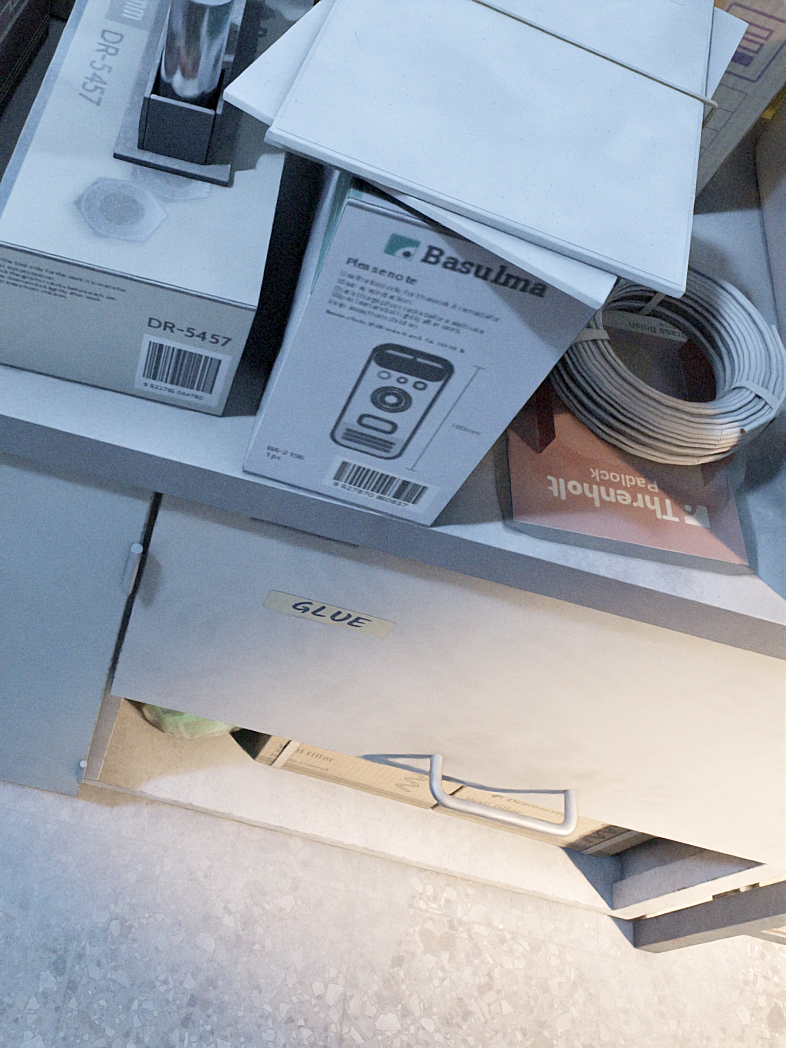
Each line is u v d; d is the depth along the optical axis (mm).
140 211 452
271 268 571
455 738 741
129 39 517
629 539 514
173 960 1089
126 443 486
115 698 855
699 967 1199
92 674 767
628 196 349
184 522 554
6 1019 1029
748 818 762
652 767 715
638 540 515
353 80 354
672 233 343
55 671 776
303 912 1141
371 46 367
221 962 1097
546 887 1113
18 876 1102
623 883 1105
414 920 1161
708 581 512
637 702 633
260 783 1109
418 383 410
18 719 890
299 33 370
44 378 498
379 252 356
